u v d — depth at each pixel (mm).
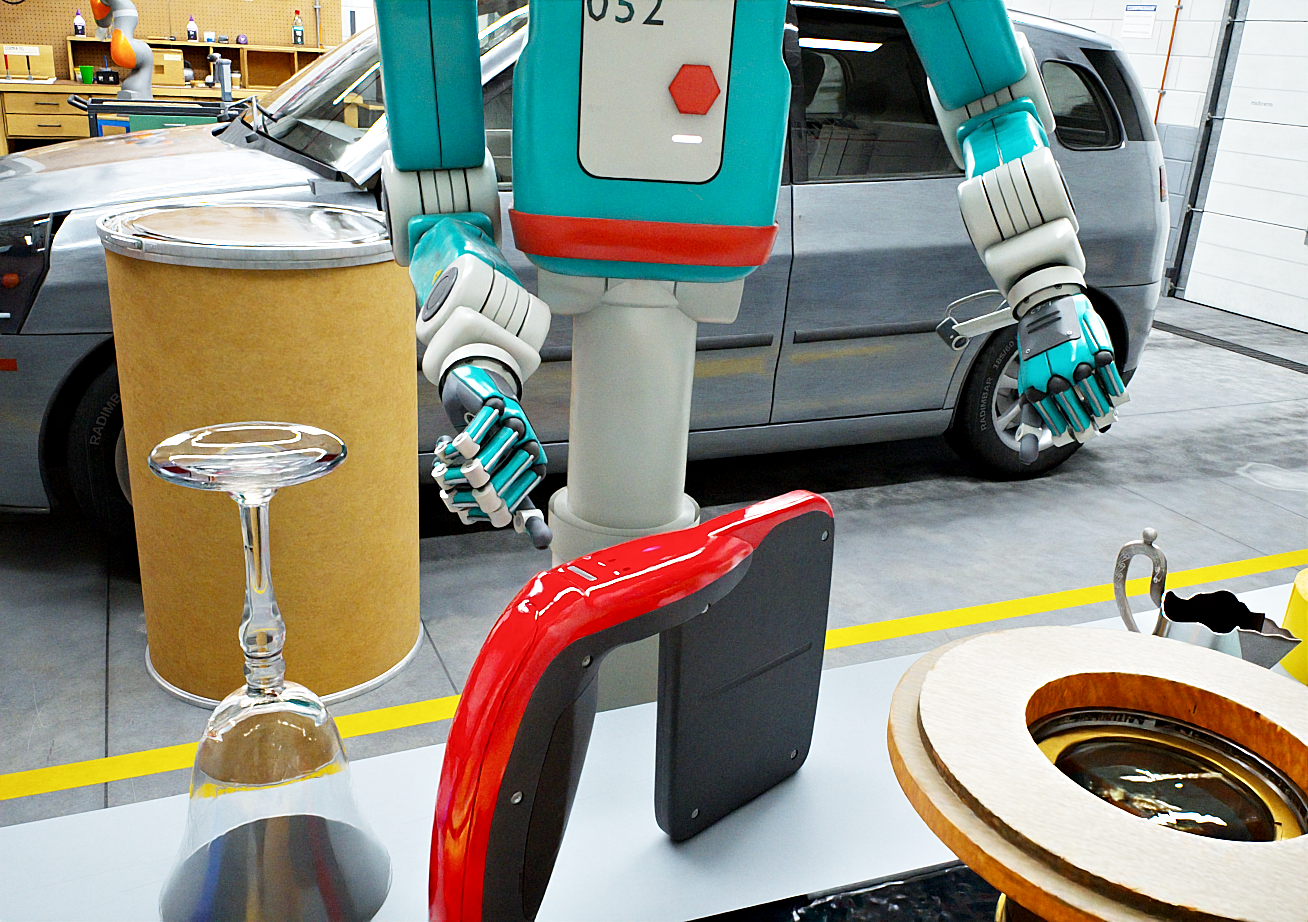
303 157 2650
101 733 2082
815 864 515
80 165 2718
